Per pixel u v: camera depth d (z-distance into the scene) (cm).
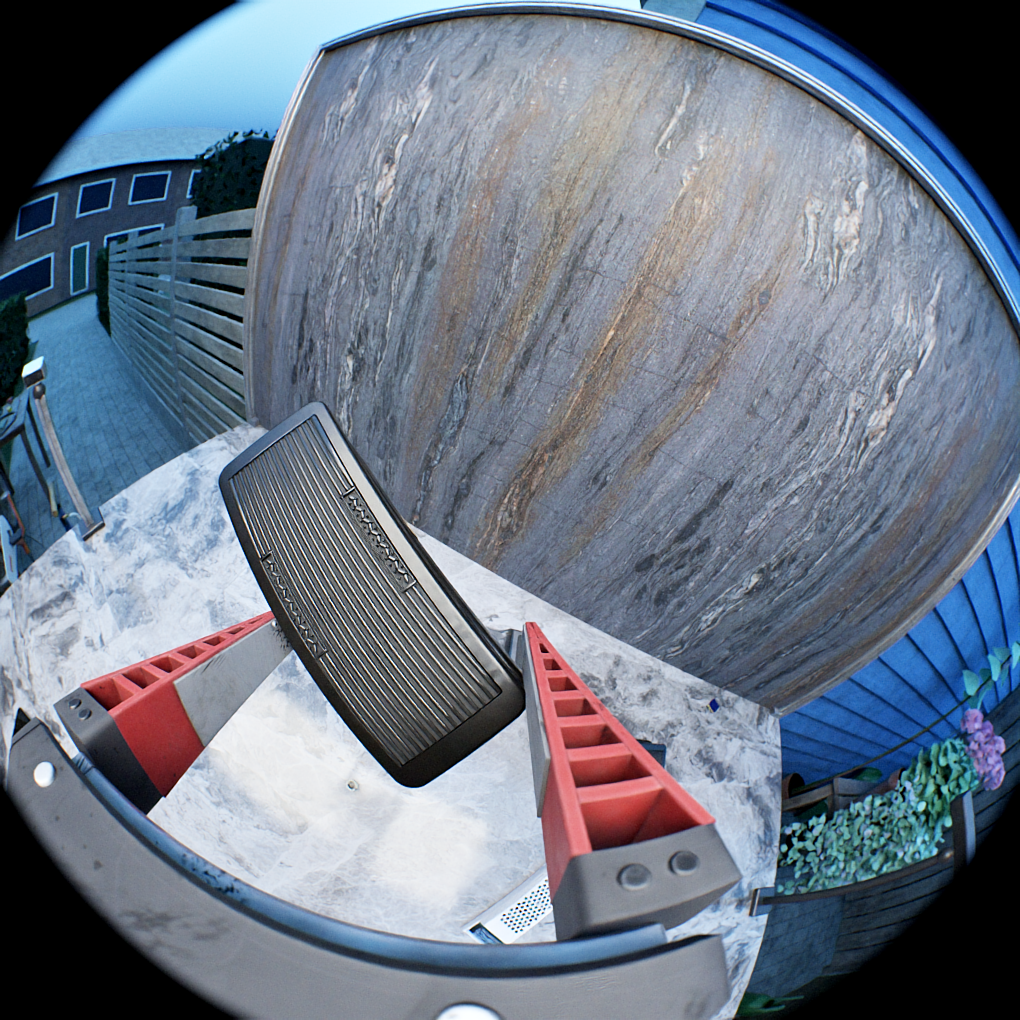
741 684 51.6
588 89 15.4
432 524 58.5
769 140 11.9
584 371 36.0
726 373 29.6
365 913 14.8
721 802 34.6
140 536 33.4
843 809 34.1
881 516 26.9
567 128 19.8
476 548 57.4
